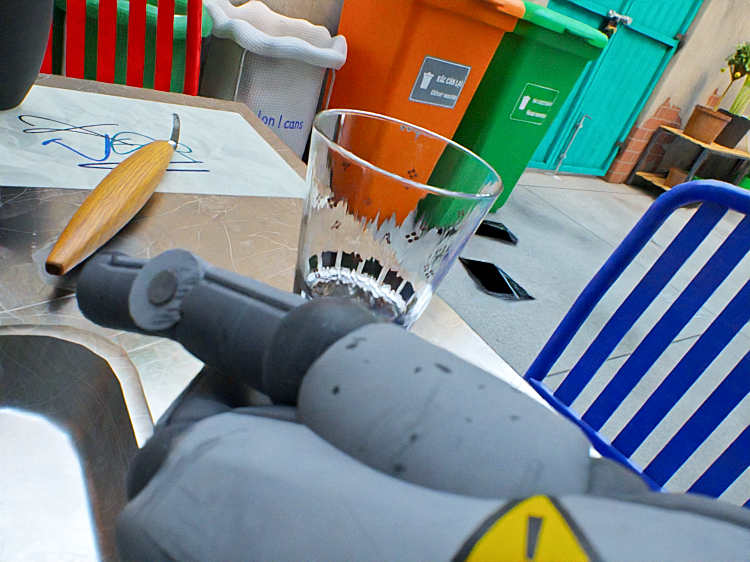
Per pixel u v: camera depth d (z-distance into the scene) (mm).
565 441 55
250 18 2078
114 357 197
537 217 2948
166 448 67
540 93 2359
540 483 51
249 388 88
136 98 492
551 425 57
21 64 363
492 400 58
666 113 4170
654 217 659
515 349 1731
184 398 81
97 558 159
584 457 55
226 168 427
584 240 2877
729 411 610
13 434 183
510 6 1944
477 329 1759
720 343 618
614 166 4198
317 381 65
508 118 2357
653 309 2383
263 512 54
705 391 1906
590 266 2579
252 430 65
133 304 87
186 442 64
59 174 339
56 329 199
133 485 66
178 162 408
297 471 56
